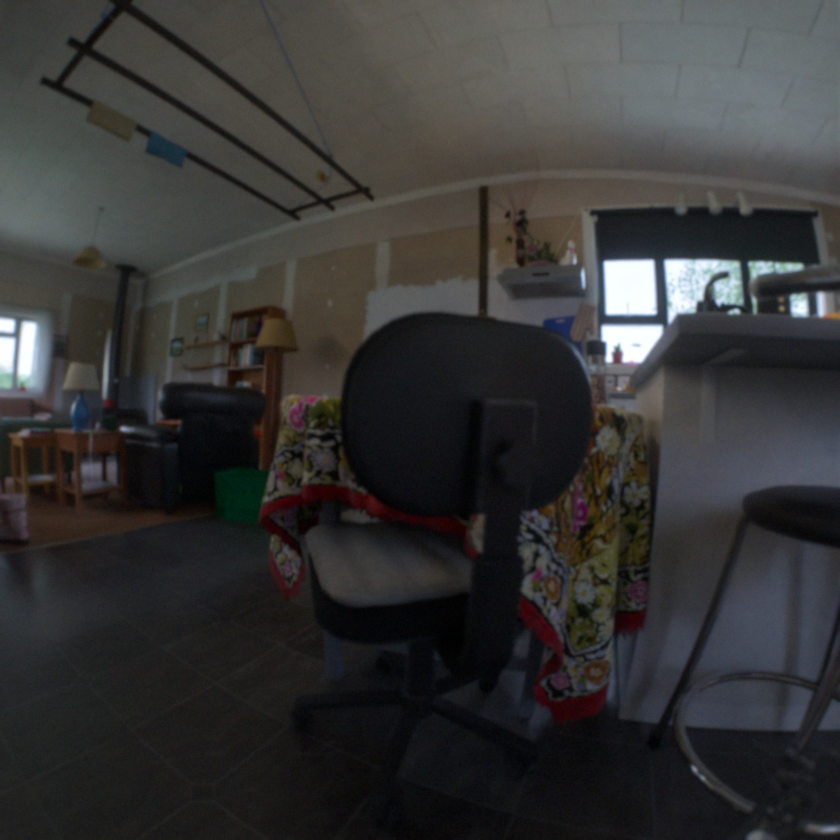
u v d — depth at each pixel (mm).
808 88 1277
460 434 495
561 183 2966
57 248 3987
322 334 3947
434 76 2021
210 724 721
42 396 4365
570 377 549
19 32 1070
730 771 550
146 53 1557
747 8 1016
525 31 1595
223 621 1206
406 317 485
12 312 3847
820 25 898
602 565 707
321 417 743
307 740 727
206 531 2171
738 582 697
